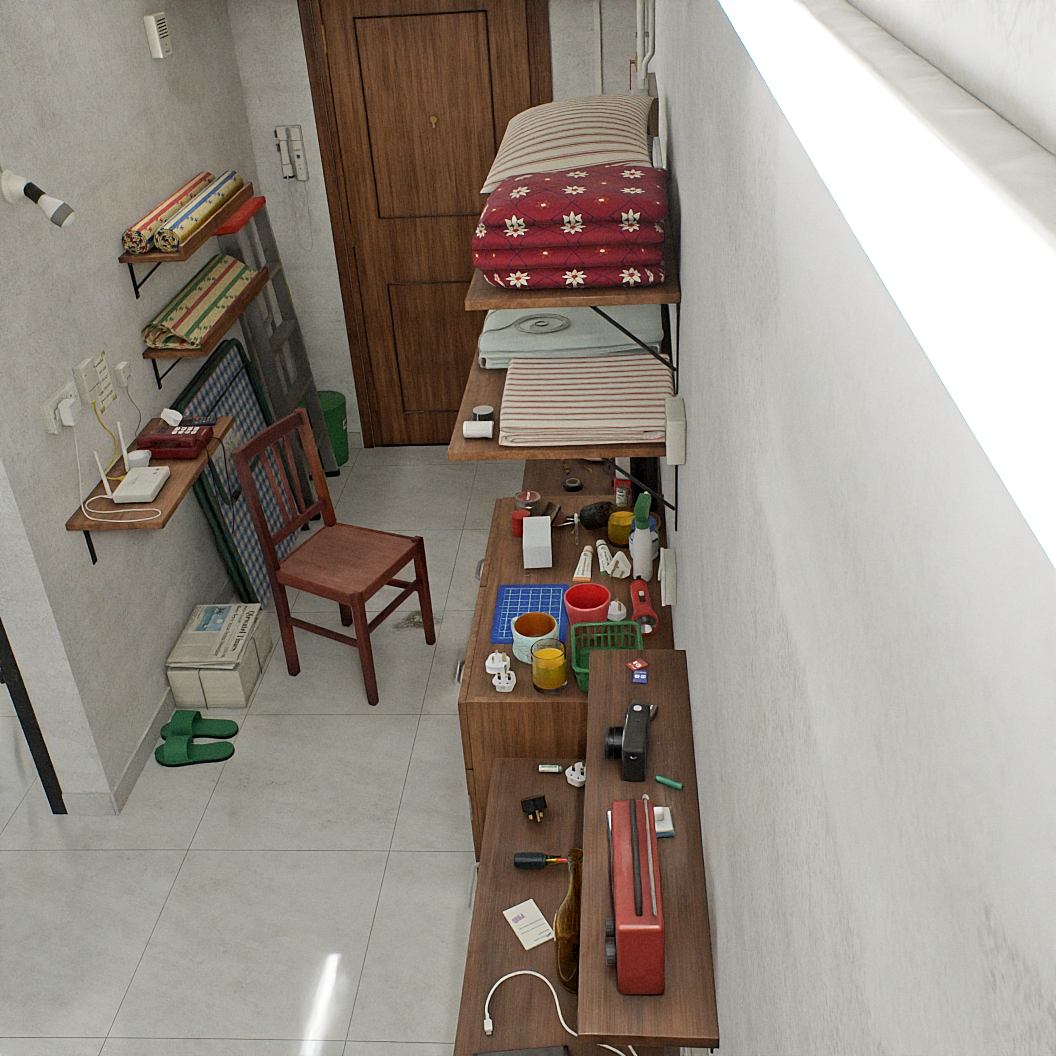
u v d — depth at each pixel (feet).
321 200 16.373
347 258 16.793
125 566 11.809
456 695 12.823
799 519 2.098
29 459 9.976
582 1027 4.591
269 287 16.685
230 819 11.385
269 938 10.110
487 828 7.585
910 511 1.271
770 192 2.456
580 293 6.604
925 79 1.083
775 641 2.481
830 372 1.755
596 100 8.016
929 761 1.213
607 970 4.809
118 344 11.733
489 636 8.761
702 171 4.609
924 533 1.213
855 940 1.650
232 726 12.493
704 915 5.021
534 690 8.169
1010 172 0.790
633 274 6.553
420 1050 9.090
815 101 1.155
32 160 10.140
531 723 8.160
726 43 3.482
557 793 7.824
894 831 1.384
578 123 7.557
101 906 10.551
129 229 11.688
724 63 3.555
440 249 16.642
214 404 13.679
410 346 17.452
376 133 15.869
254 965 9.878
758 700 2.841
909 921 1.322
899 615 1.332
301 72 15.508
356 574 12.432
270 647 13.740
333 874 10.687
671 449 6.202
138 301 12.228
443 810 11.304
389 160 16.044
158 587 12.618
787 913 2.385
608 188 6.549
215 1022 9.430
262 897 10.509
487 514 16.274
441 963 9.770
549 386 7.570
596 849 5.380
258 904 10.442
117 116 11.834
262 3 15.109
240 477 12.056
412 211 16.387
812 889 2.038
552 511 9.991
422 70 15.406
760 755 2.822
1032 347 0.574
